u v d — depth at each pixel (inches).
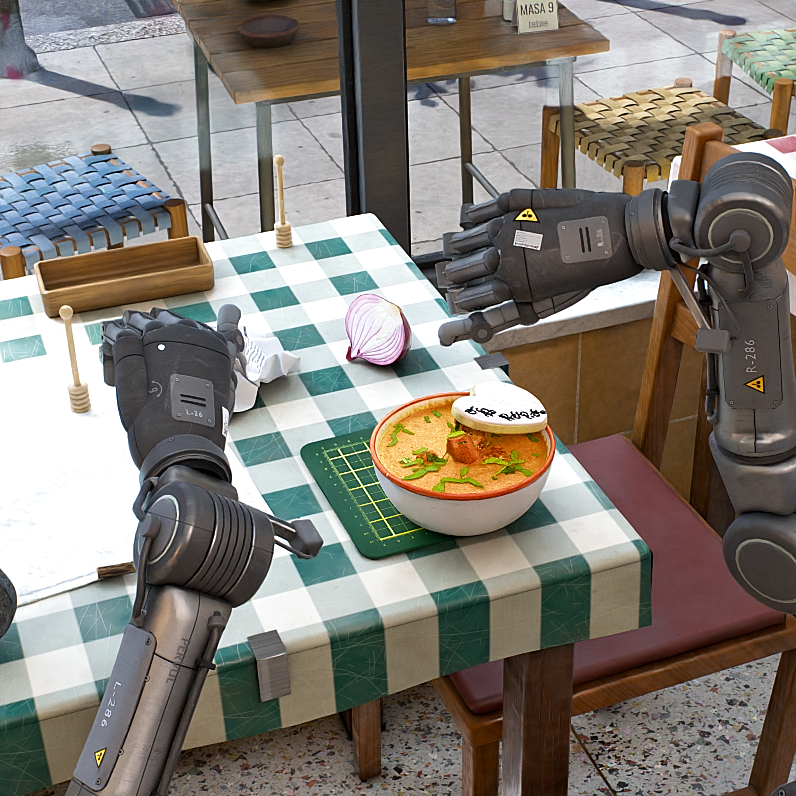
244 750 82.74
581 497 51.78
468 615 47.77
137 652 39.42
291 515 51.34
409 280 65.24
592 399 88.72
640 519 69.62
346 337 61.29
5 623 45.46
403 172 77.80
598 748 82.19
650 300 82.97
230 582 39.97
